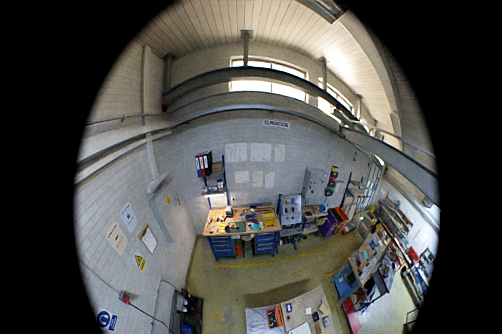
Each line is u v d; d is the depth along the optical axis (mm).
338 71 610
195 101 1067
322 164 2074
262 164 1964
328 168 2141
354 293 1220
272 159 1933
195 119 1288
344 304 1127
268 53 764
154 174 955
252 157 1867
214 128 1471
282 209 2194
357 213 3633
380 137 1342
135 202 600
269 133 1664
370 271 857
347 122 1242
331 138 1707
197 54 525
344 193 2672
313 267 2135
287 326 811
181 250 1775
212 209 2269
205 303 1501
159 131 918
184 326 850
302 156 1948
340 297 1360
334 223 2511
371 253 1128
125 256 320
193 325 1016
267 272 2155
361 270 979
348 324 744
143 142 583
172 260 1375
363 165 2131
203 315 1297
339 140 1732
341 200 2833
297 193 2424
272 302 1652
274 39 501
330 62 529
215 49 574
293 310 962
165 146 1193
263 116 1488
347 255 2146
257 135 1663
